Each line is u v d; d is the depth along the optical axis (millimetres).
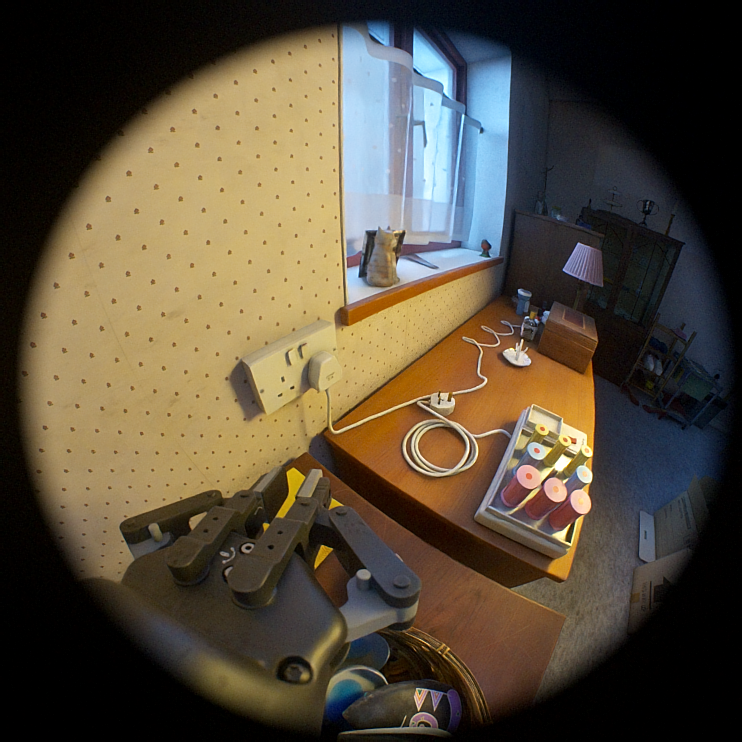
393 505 478
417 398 550
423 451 447
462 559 416
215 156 151
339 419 545
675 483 827
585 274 709
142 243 144
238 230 223
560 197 1517
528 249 1015
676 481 835
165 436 241
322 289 366
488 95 540
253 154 180
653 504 782
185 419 262
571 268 761
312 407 460
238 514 87
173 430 250
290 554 70
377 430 488
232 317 271
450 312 787
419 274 593
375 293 465
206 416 289
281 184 230
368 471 429
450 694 99
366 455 441
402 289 492
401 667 167
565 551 232
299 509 101
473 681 96
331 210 306
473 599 239
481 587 252
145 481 224
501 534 307
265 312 307
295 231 282
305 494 117
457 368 651
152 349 199
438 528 406
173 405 242
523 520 285
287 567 65
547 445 389
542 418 425
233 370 301
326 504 127
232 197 195
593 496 950
